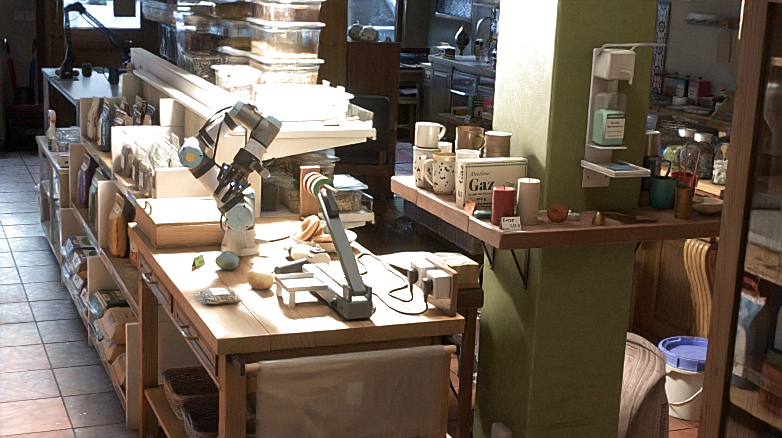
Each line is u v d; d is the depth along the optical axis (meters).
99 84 8.789
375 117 7.474
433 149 3.648
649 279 5.578
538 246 3.197
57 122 10.720
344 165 7.562
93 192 5.622
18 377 4.966
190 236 3.943
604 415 3.663
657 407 3.950
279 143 4.464
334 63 8.421
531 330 3.511
